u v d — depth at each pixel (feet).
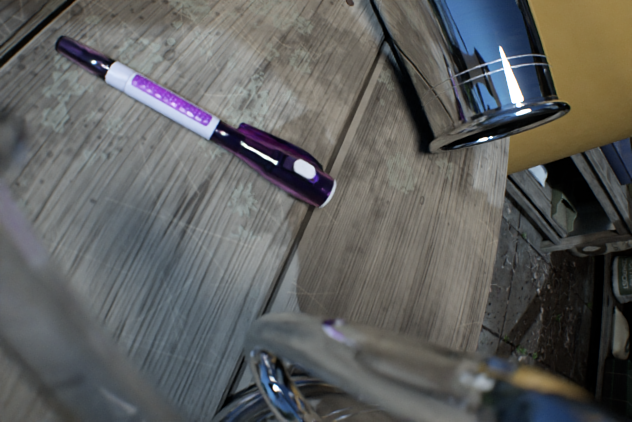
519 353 5.042
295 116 0.571
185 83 0.483
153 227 0.425
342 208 0.582
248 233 0.491
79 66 0.404
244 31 0.552
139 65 0.450
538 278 5.737
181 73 0.482
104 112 0.415
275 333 0.222
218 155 0.490
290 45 0.595
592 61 1.156
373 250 0.598
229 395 0.452
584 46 1.120
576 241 5.326
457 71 0.535
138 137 0.435
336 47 0.652
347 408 0.348
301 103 0.582
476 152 0.827
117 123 0.422
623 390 5.485
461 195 0.758
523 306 5.280
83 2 0.417
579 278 6.860
